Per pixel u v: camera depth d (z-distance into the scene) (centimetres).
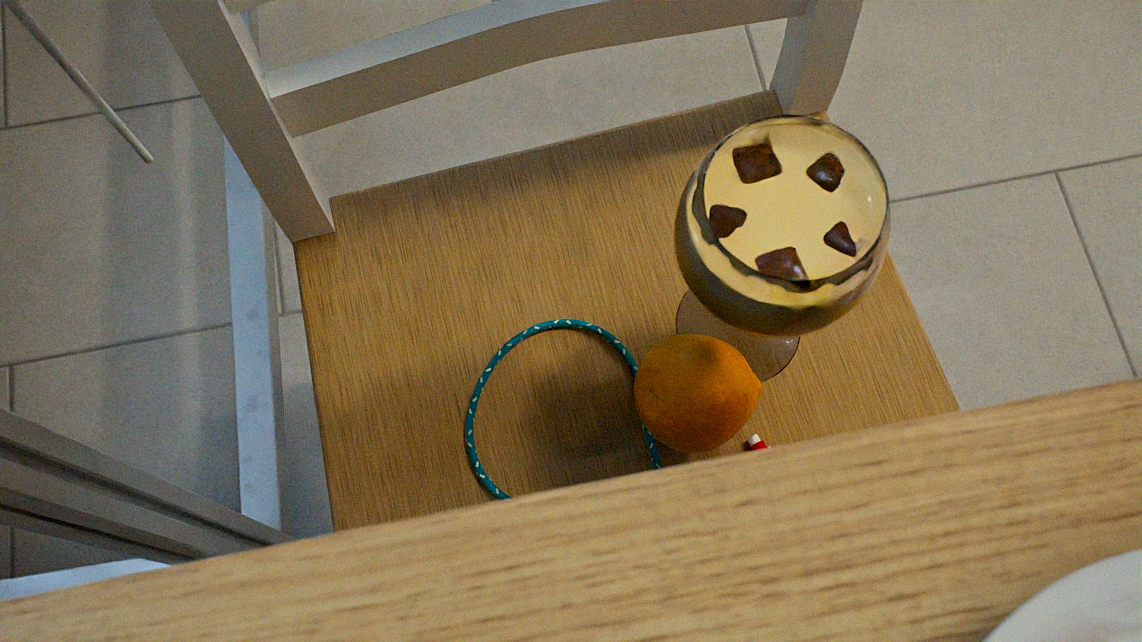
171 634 31.3
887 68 123.4
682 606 31.3
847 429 62.9
